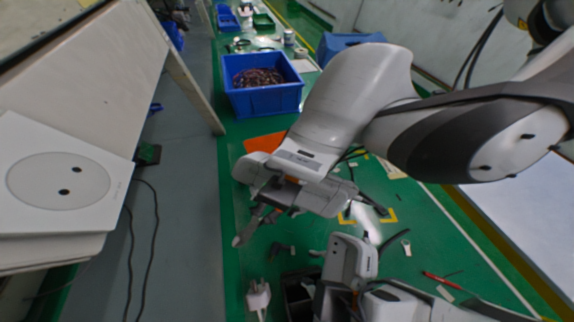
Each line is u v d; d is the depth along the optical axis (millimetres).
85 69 140
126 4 225
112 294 363
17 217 77
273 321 335
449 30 1586
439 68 1749
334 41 1158
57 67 119
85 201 106
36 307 350
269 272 384
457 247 412
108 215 118
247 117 703
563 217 415
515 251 386
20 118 87
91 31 156
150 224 451
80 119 125
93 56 151
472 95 110
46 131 96
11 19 103
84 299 358
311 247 414
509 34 1250
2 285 325
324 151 184
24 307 339
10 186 77
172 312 345
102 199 117
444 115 115
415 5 1811
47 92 109
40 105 104
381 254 397
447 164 116
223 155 592
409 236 428
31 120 91
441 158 116
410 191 503
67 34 139
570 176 485
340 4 2602
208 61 1049
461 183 128
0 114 81
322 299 184
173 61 360
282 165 157
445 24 1604
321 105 163
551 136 99
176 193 506
